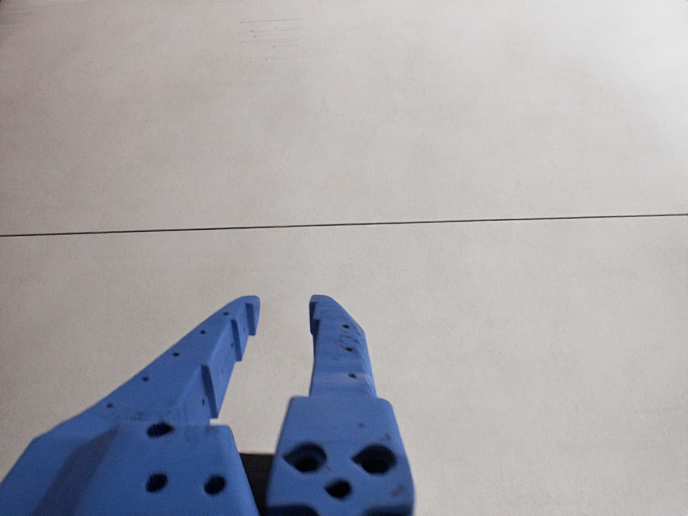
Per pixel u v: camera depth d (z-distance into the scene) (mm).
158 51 1338
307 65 1276
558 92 1183
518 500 796
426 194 1073
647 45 1237
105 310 996
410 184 1088
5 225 1107
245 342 136
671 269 959
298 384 904
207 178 1130
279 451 69
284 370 918
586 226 1014
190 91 1260
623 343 900
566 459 818
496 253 999
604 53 1233
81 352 958
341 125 1176
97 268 1041
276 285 997
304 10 1376
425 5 1355
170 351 113
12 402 921
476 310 947
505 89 1197
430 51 1271
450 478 817
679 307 924
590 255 984
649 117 1132
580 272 969
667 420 835
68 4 1463
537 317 933
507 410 860
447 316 945
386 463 69
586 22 1288
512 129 1140
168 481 64
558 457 821
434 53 1267
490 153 1113
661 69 1198
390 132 1158
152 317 982
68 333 978
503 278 973
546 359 896
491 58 1247
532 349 906
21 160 1193
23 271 1049
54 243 1077
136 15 1416
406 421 863
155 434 77
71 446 79
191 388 102
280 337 947
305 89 1237
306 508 62
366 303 968
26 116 1260
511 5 1334
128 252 1054
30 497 71
